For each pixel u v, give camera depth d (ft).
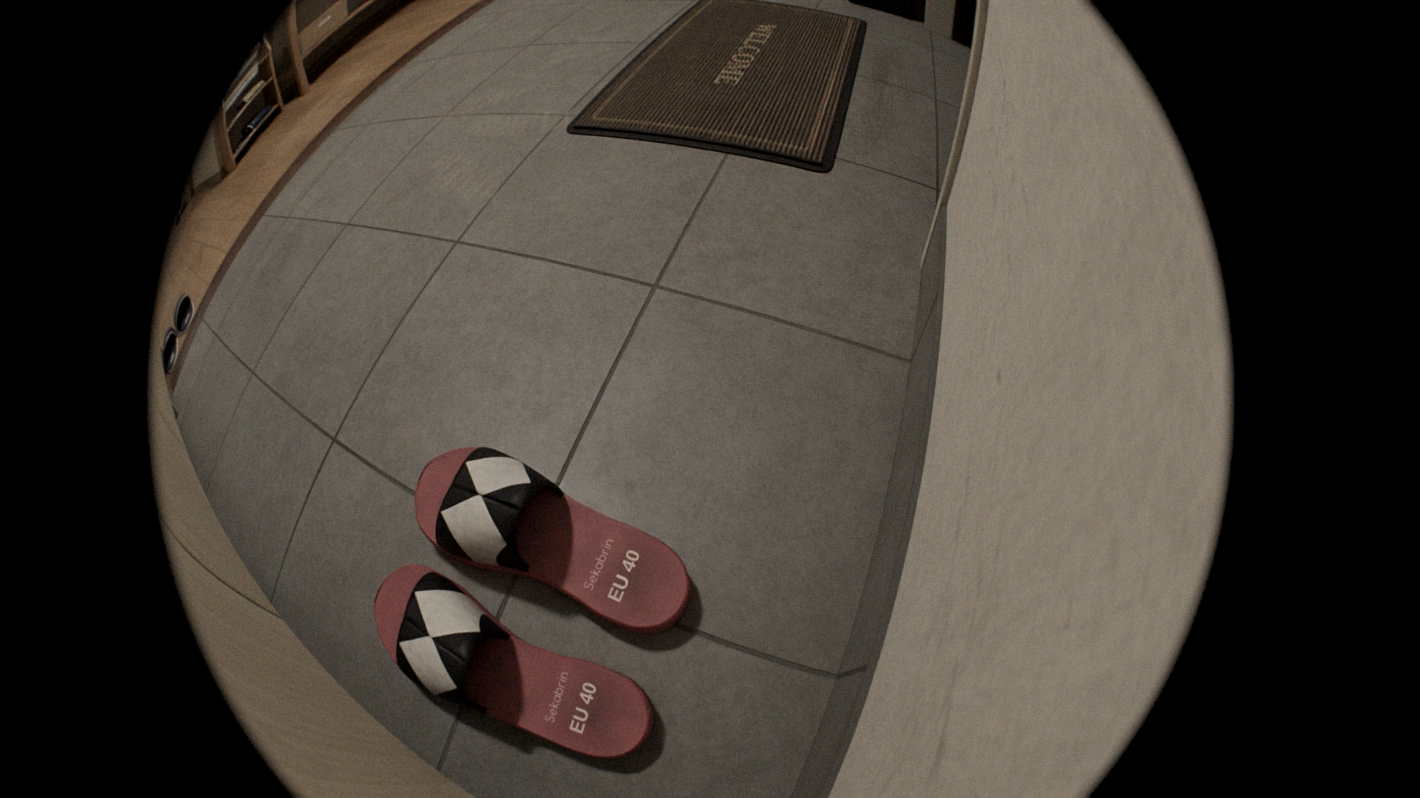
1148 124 0.223
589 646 1.328
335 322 2.003
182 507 0.781
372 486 1.592
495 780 1.119
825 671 1.253
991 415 0.742
